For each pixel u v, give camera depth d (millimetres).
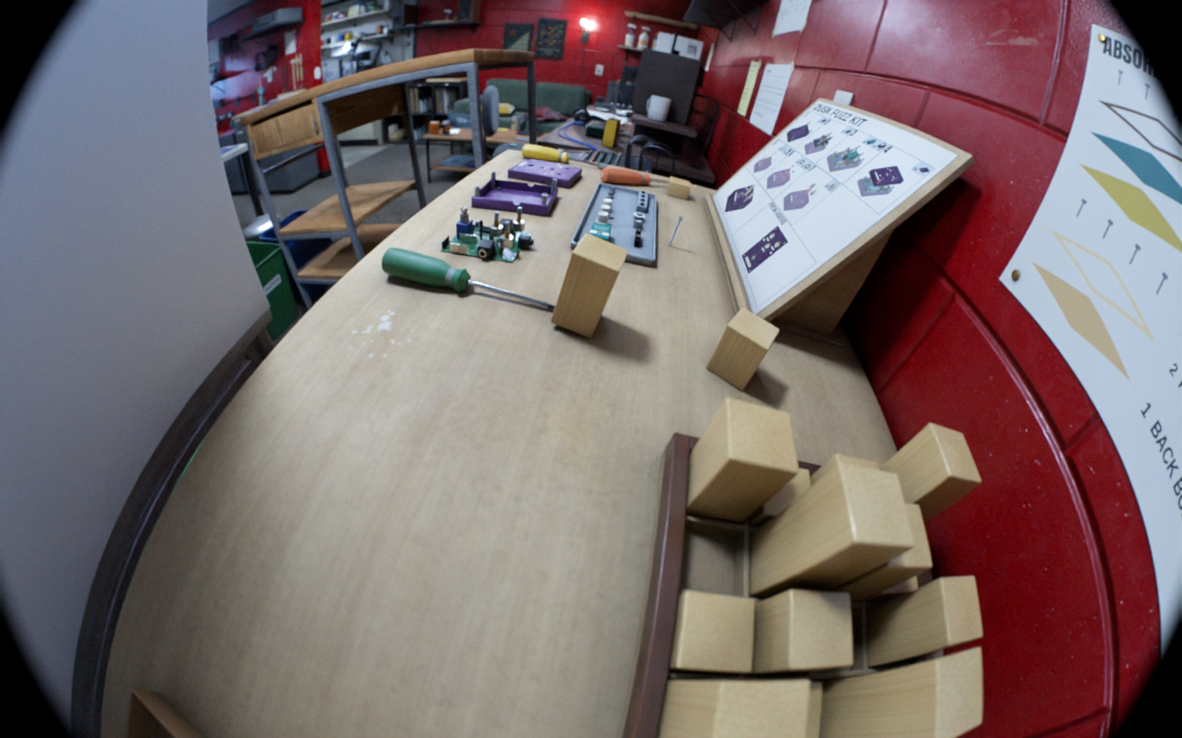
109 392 124
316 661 136
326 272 1298
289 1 1442
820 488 159
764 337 308
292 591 159
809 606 146
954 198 257
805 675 151
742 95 1124
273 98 2119
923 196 249
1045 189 134
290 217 1445
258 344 324
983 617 147
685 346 368
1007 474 174
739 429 188
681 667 144
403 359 301
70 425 83
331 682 130
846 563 138
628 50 3042
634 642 182
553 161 742
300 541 181
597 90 3415
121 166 91
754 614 165
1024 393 171
